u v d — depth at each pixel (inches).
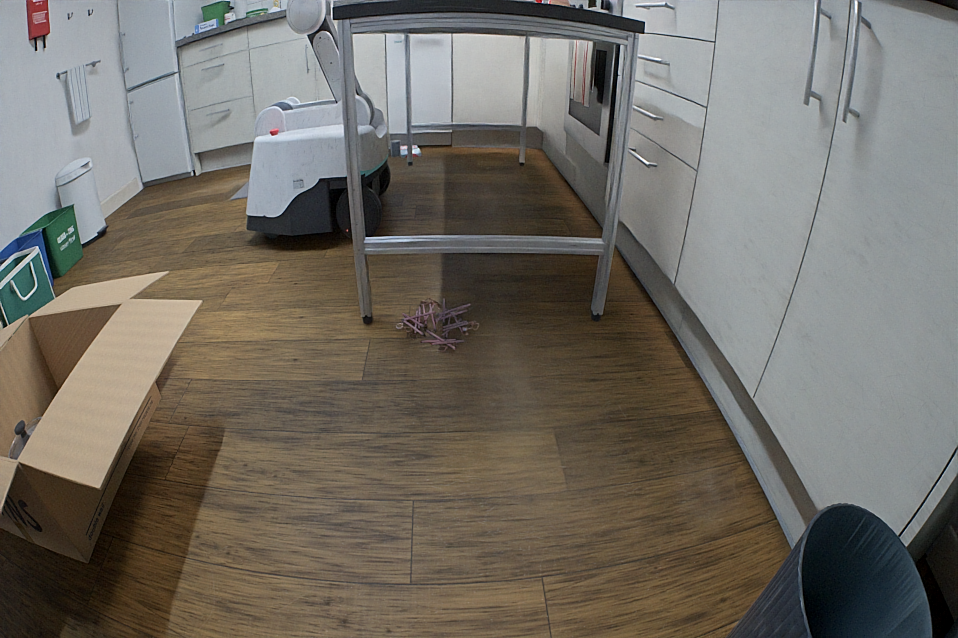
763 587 22.12
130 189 93.82
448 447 33.46
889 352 14.47
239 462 30.93
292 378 39.09
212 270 56.52
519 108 101.80
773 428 25.40
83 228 67.14
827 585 14.78
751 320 28.49
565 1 36.50
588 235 65.81
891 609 10.28
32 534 19.27
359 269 43.03
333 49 54.26
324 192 57.21
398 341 43.92
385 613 23.02
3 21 33.41
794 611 10.82
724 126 30.02
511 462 32.36
